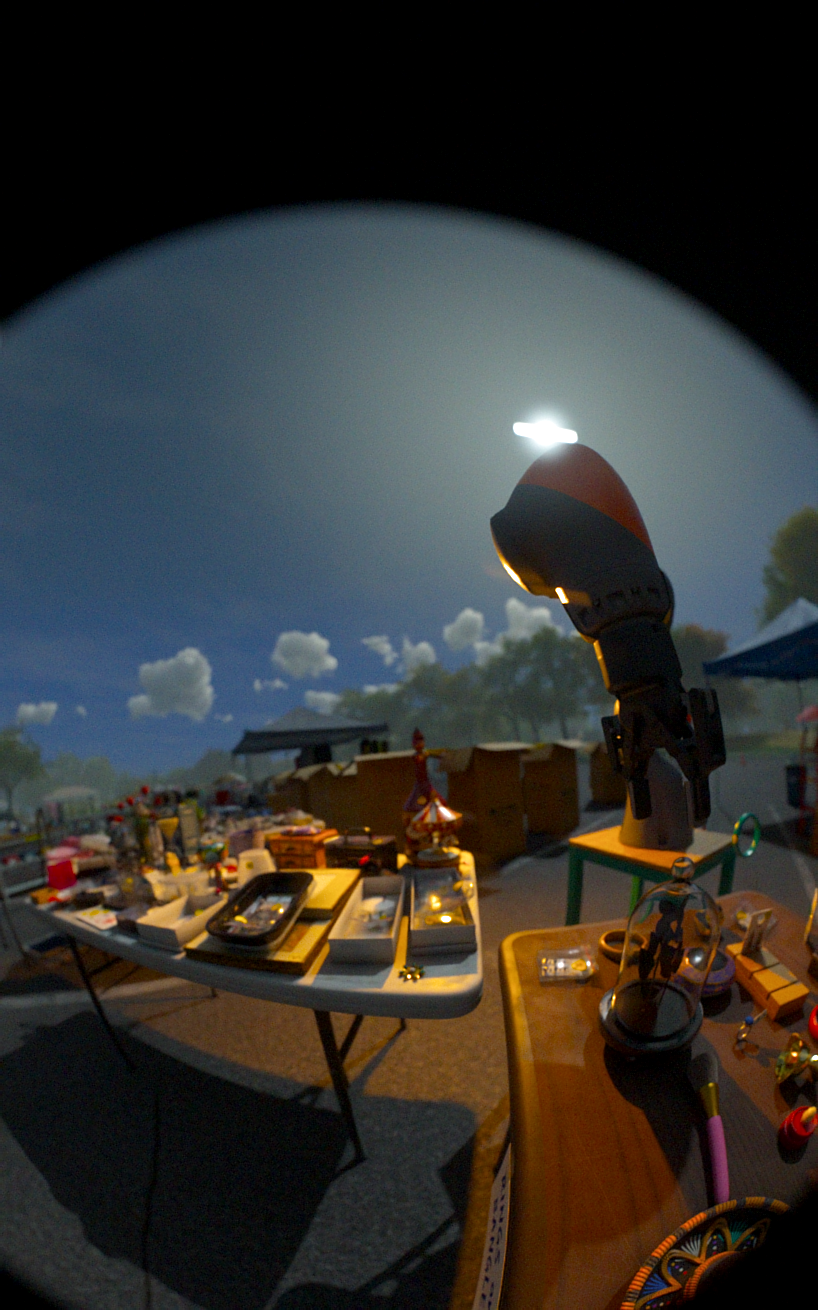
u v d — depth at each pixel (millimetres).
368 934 598
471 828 3282
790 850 1394
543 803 3997
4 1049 654
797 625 1388
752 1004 163
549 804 3916
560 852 3137
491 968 1497
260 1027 1220
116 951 599
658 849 650
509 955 463
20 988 1152
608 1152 115
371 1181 499
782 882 1111
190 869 1123
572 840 899
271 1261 224
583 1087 194
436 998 402
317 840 1072
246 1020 1266
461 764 3154
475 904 682
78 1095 620
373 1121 722
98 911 746
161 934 567
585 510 169
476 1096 762
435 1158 555
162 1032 1116
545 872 2677
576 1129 151
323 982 462
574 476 160
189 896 756
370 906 727
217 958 519
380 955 500
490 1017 1143
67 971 1478
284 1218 367
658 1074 165
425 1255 247
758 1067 91
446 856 838
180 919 702
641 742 231
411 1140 633
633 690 222
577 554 194
